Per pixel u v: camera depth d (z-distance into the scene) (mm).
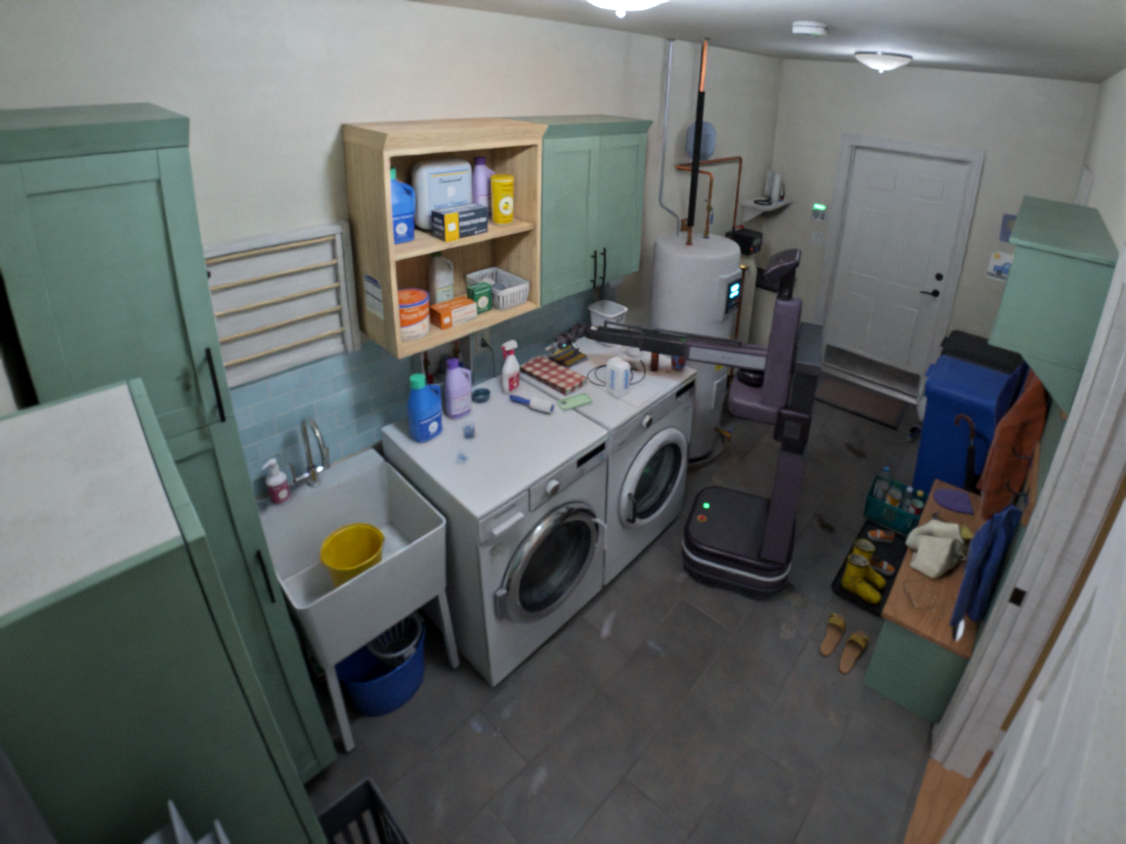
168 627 465
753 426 4020
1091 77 2873
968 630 1938
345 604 1601
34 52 1161
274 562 1829
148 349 1060
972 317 4036
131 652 438
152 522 488
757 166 4656
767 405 2316
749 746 1898
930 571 2195
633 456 2532
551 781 1733
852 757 1852
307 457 1949
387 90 2008
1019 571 1565
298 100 1759
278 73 1688
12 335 1025
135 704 444
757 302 4592
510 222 2327
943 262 4196
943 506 2619
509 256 2502
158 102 1429
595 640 2319
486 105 2384
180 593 473
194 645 488
